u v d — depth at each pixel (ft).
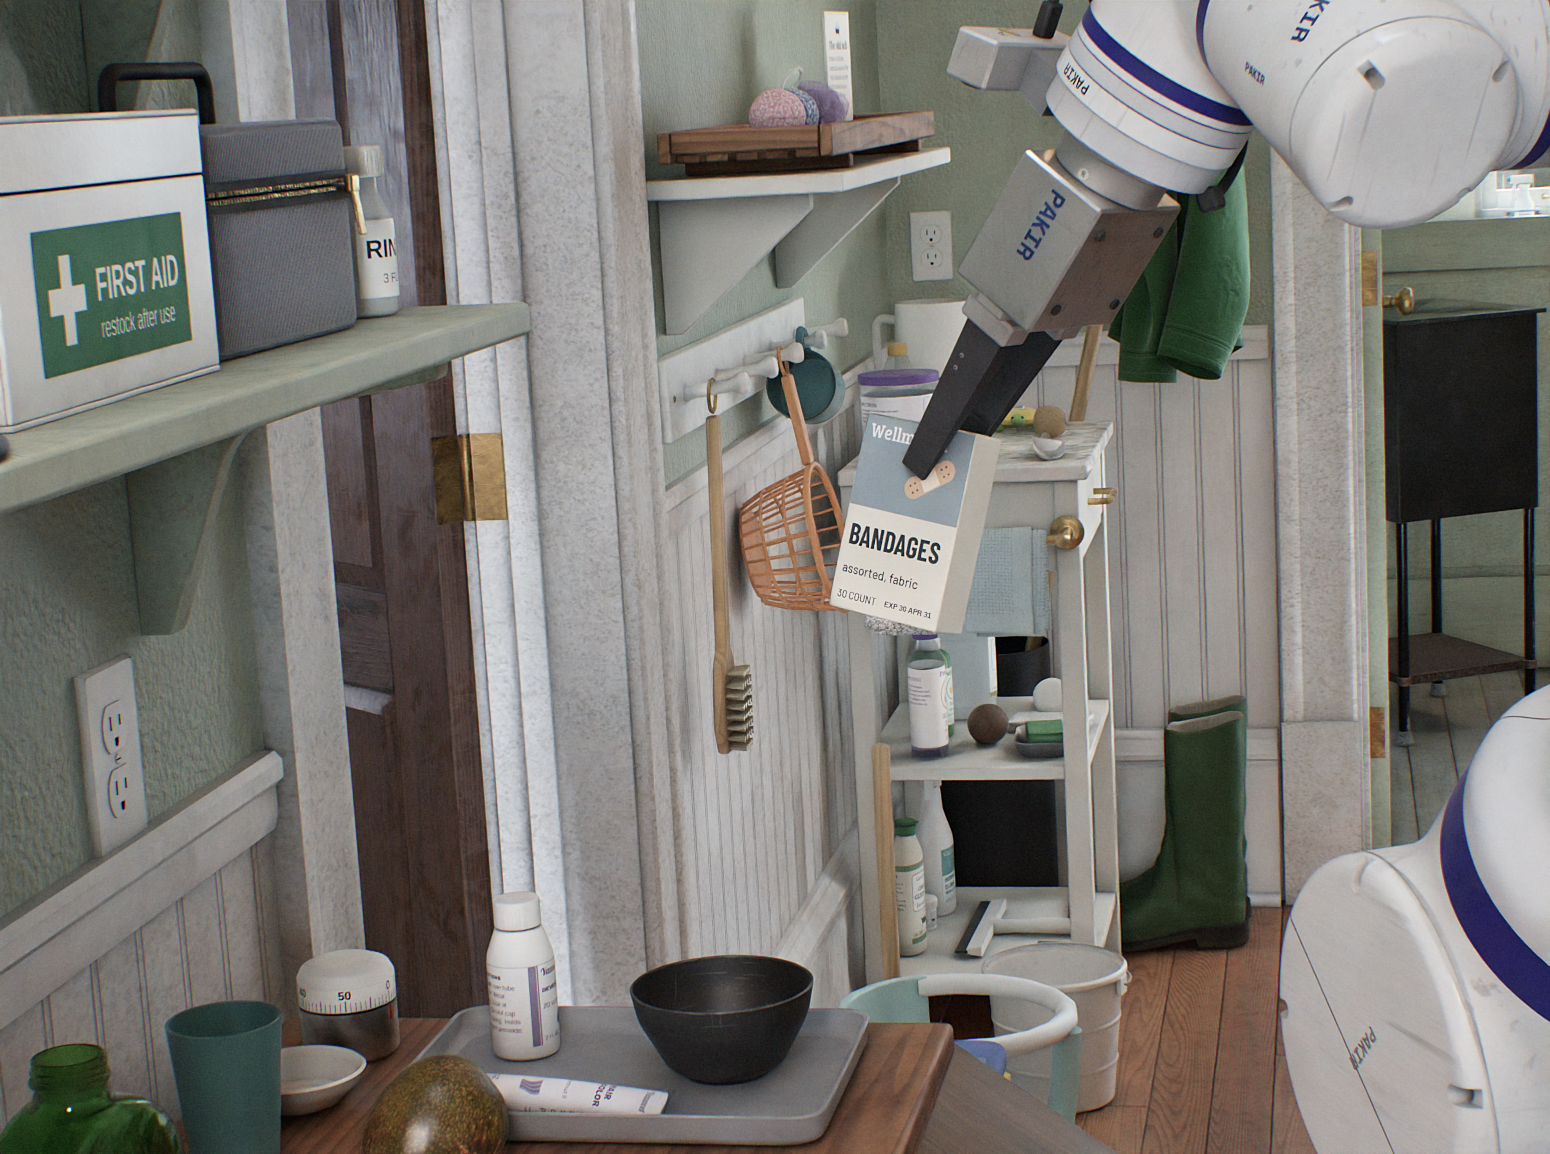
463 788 9.608
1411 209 4.023
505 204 9.236
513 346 9.321
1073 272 4.533
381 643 9.833
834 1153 5.181
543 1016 5.716
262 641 6.232
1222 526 15.227
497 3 9.117
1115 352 15.127
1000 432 13.958
